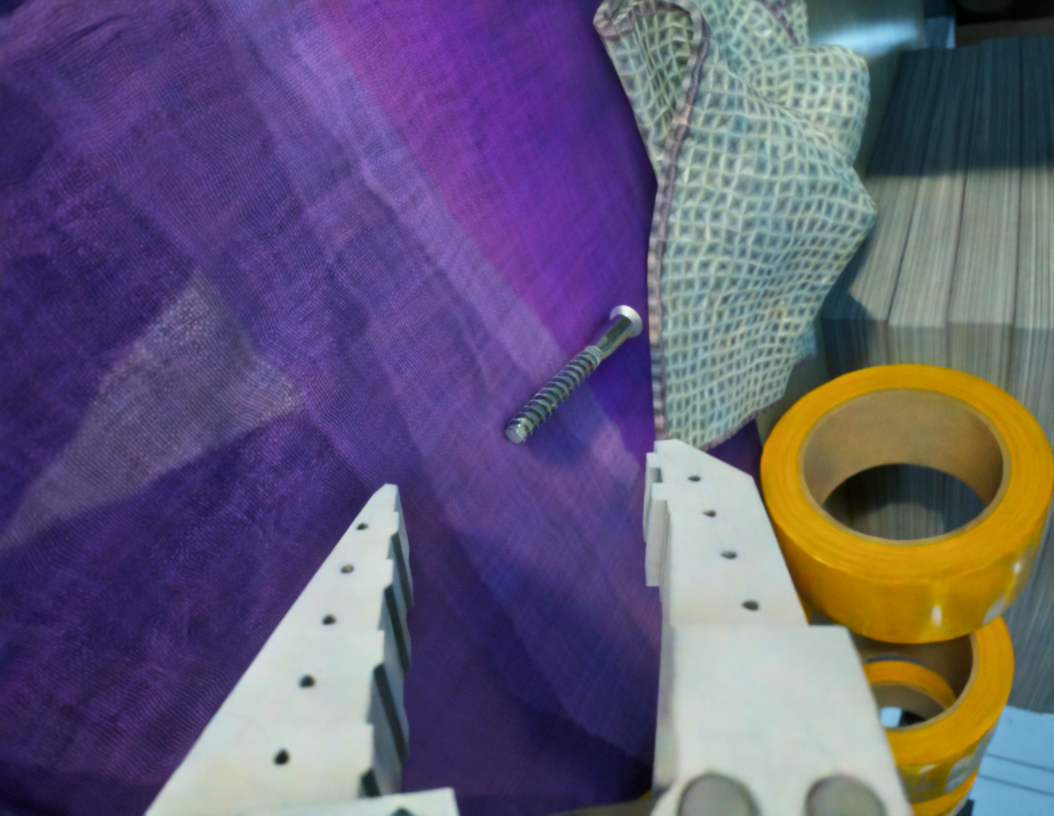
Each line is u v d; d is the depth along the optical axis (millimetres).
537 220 146
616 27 151
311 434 105
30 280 71
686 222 185
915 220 370
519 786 160
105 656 81
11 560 71
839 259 222
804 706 54
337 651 76
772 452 280
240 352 94
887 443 299
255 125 92
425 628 129
